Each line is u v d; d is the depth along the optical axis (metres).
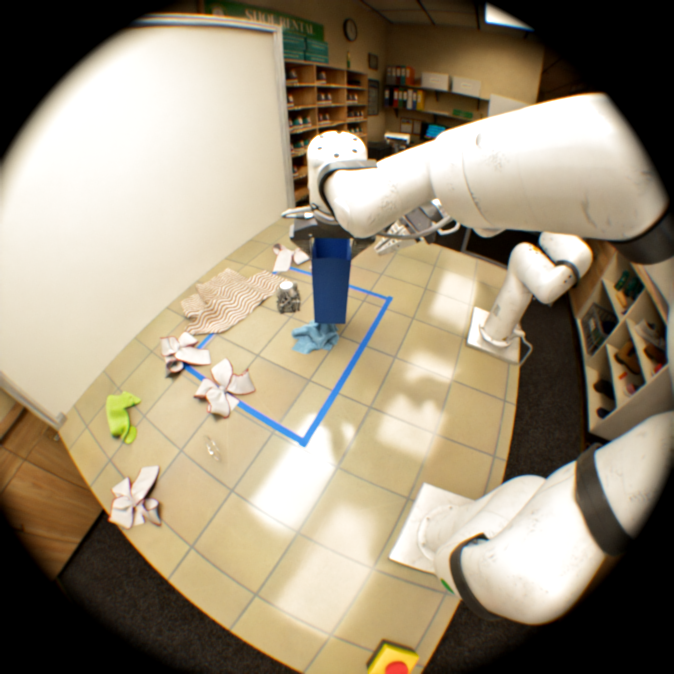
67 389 0.616
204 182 0.859
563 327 1.866
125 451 0.566
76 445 0.555
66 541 0.725
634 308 0.984
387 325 0.835
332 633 0.316
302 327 0.795
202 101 0.658
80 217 0.509
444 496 0.485
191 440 0.602
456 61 2.179
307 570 0.412
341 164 0.273
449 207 0.174
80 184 0.465
